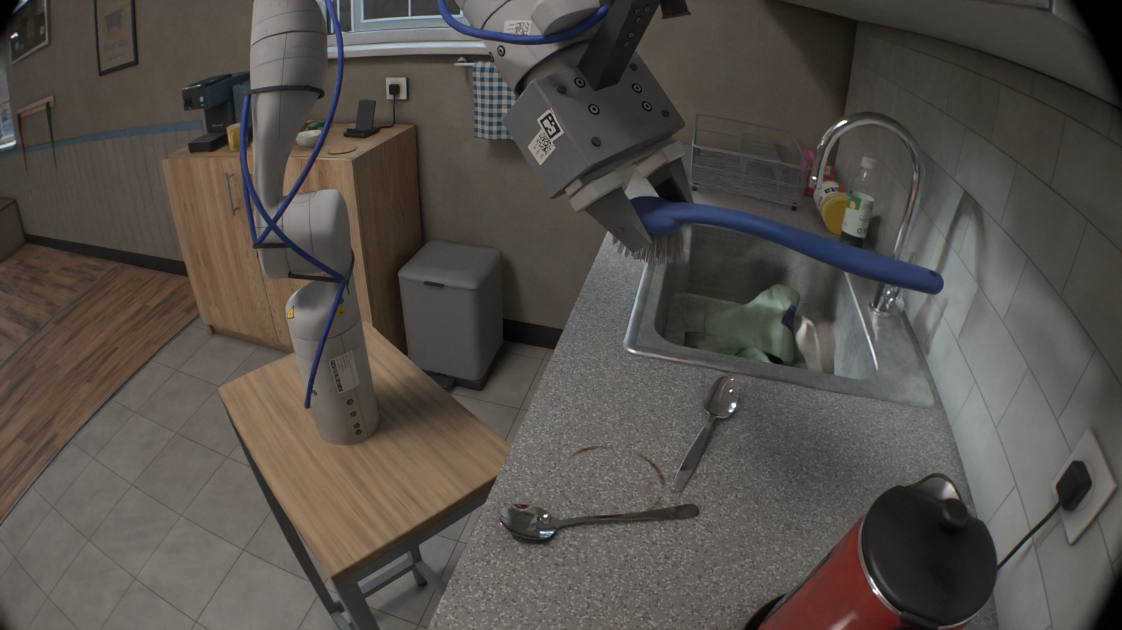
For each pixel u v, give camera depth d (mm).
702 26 1499
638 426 684
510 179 1972
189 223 1938
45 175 2743
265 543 1473
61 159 2595
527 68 342
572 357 792
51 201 2871
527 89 333
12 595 1020
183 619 1196
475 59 1749
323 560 567
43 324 2316
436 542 1548
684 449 653
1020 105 500
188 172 1794
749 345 999
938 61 773
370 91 1904
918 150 741
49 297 2566
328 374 649
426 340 2036
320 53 524
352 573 576
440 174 2031
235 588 1324
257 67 497
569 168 344
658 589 497
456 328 1966
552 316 2250
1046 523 377
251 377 817
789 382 757
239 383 803
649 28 1550
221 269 2022
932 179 836
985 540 271
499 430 1940
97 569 1242
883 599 260
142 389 1973
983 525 283
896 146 1033
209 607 1252
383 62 1827
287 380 817
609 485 607
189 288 2654
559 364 778
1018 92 500
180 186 1844
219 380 2064
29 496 1383
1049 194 449
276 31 483
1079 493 311
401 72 1835
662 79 1634
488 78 1671
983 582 244
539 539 546
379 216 1835
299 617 1287
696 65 1577
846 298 1007
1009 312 546
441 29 1828
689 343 1116
